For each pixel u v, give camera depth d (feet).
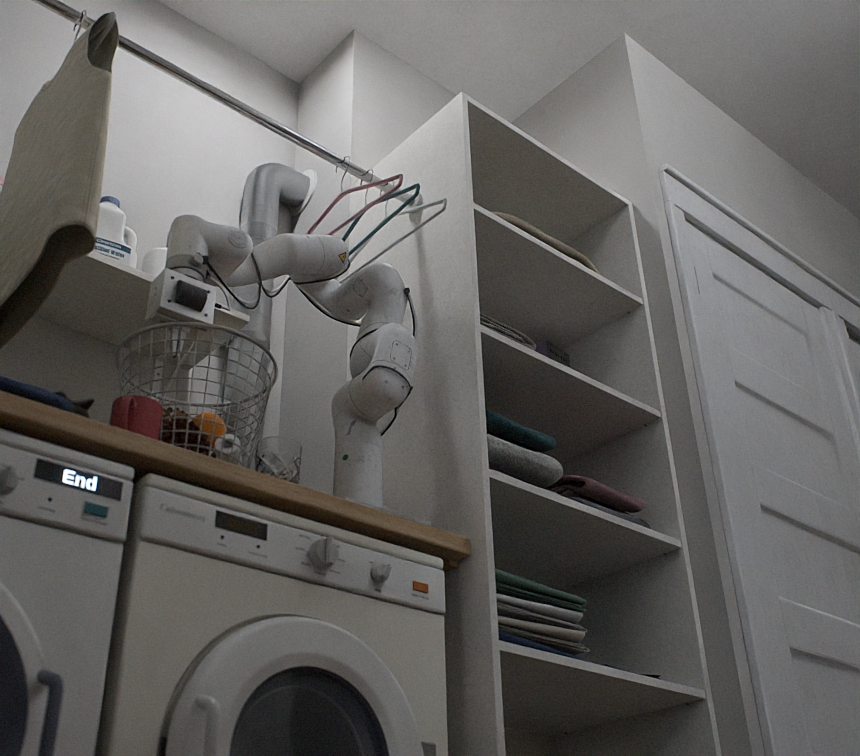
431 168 8.179
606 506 7.723
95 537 4.751
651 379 8.447
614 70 10.289
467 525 6.410
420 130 8.518
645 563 7.870
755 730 6.895
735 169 10.869
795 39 10.494
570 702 7.082
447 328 7.280
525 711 7.280
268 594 5.236
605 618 7.992
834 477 9.455
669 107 10.356
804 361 10.092
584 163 10.166
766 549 7.995
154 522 4.945
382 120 9.910
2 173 7.904
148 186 8.844
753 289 9.893
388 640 5.636
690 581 7.523
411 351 6.705
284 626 5.074
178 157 9.224
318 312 8.836
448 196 7.847
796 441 9.230
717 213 9.905
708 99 11.179
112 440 4.942
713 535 7.558
